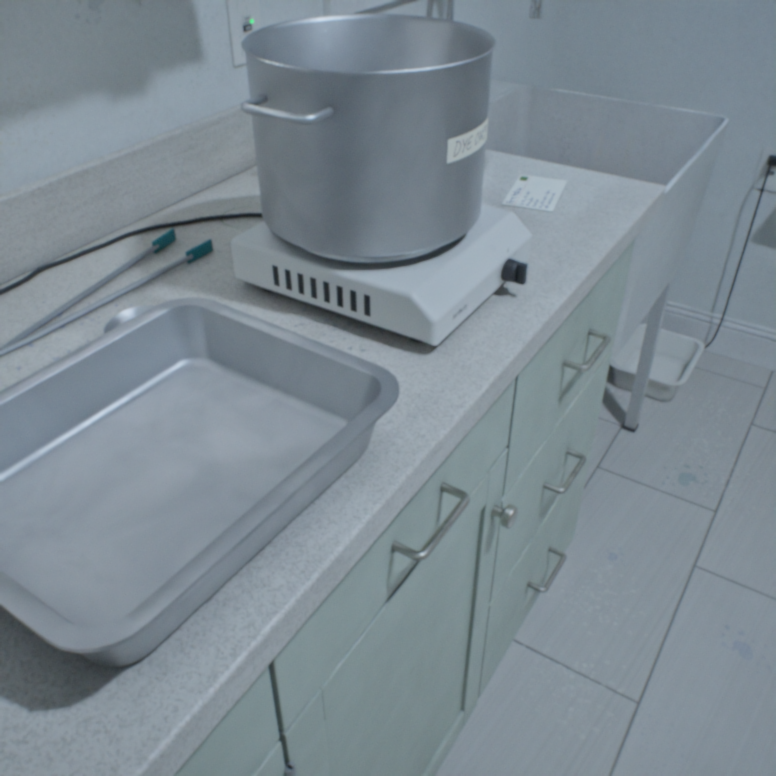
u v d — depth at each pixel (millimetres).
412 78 712
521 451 1073
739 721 1450
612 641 1591
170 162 1115
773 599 1676
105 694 502
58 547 598
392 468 677
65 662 522
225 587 572
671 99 2149
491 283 888
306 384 730
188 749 500
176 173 1131
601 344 1147
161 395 756
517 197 1161
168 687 506
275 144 784
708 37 2023
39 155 968
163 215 1115
